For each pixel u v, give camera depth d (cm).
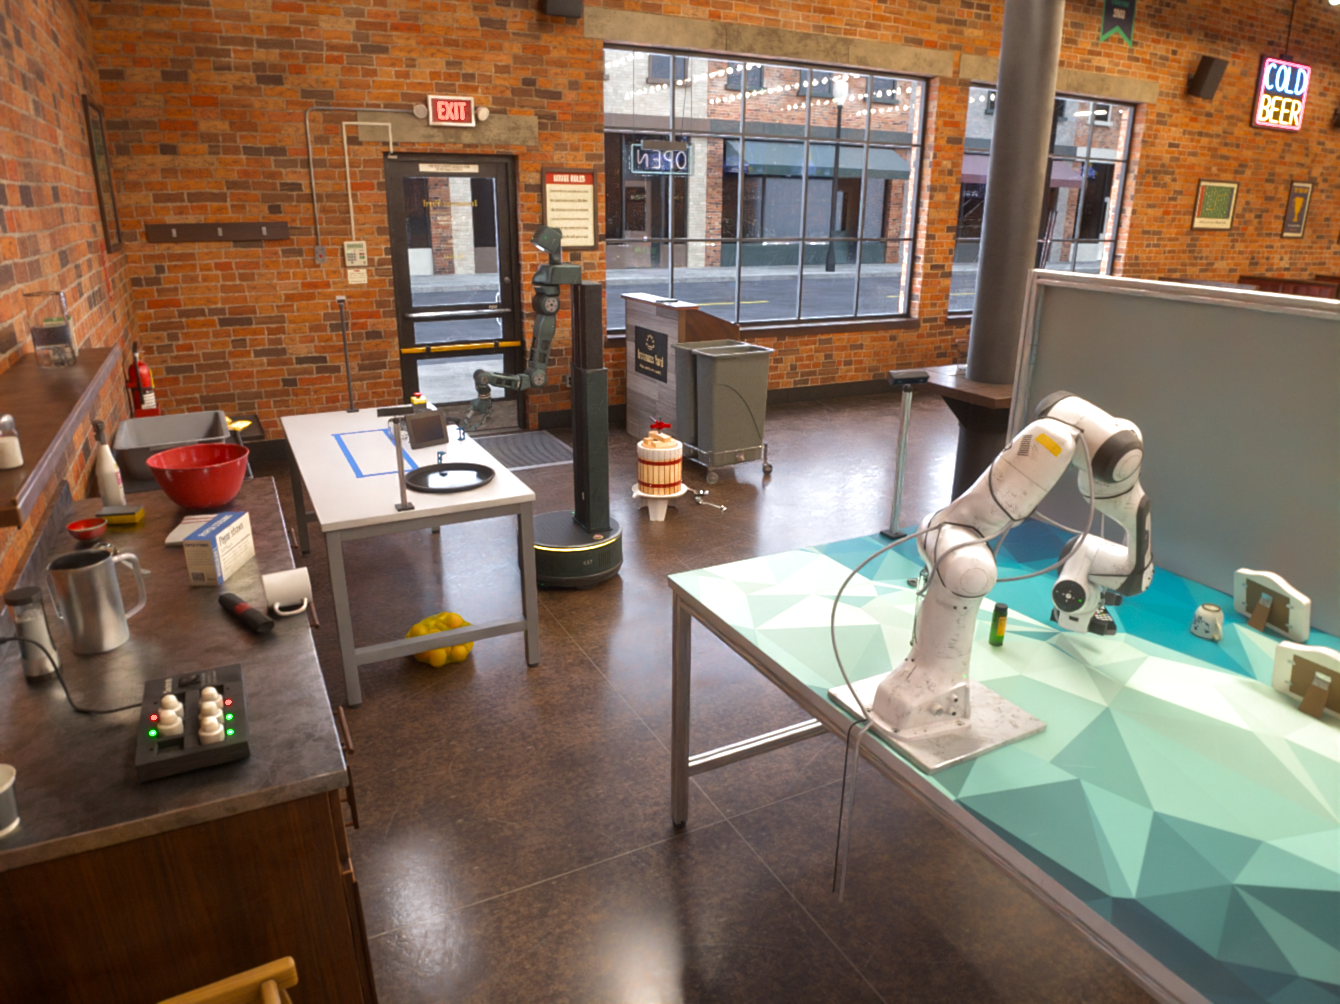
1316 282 1025.2
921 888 241.1
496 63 623.7
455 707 326.5
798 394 836.5
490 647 371.2
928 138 826.8
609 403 748.0
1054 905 133.8
